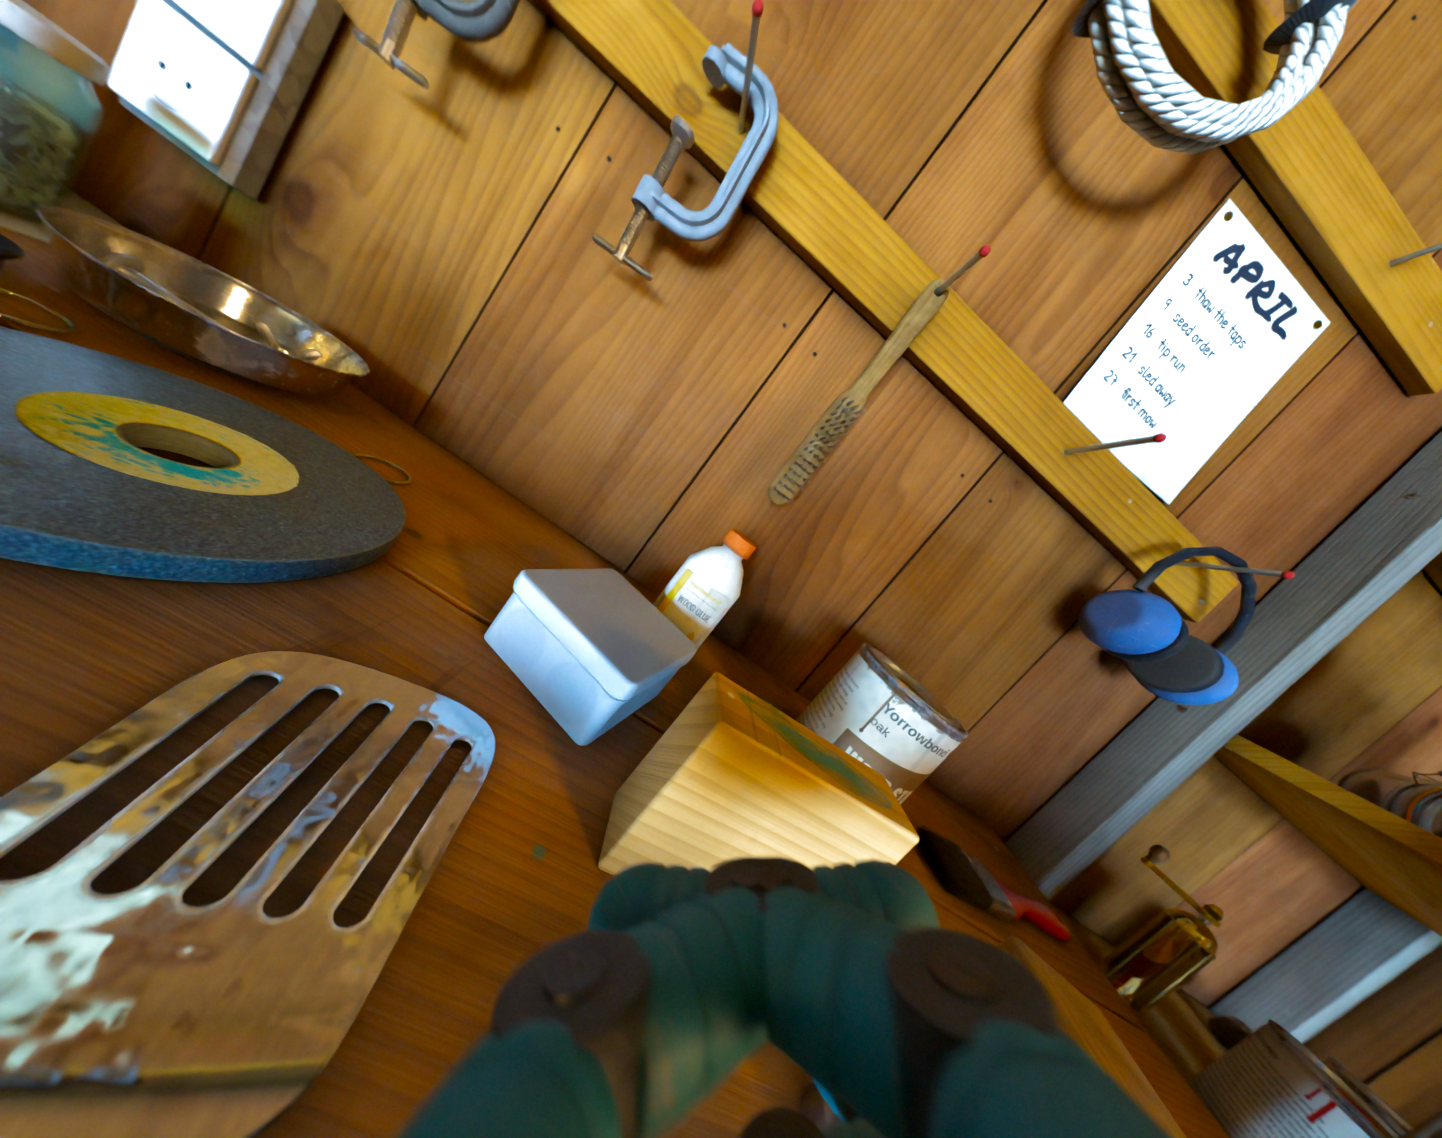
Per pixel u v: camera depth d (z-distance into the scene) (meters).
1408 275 0.414
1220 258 0.419
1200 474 0.473
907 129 0.380
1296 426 0.466
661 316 0.406
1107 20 0.299
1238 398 0.452
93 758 0.098
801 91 0.369
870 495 0.459
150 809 0.097
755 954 0.054
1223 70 0.365
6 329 0.176
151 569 0.142
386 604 0.204
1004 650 0.513
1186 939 0.455
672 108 0.350
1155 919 0.484
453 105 0.359
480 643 0.223
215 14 0.308
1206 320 0.432
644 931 0.055
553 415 0.422
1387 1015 0.597
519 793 0.167
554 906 0.142
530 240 0.385
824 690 0.362
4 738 0.097
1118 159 0.395
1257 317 0.434
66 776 0.093
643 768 0.185
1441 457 0.459
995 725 0.539
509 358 0.407
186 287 0.302
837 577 0.479
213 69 0.315
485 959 0.119
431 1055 0.099
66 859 0.084
